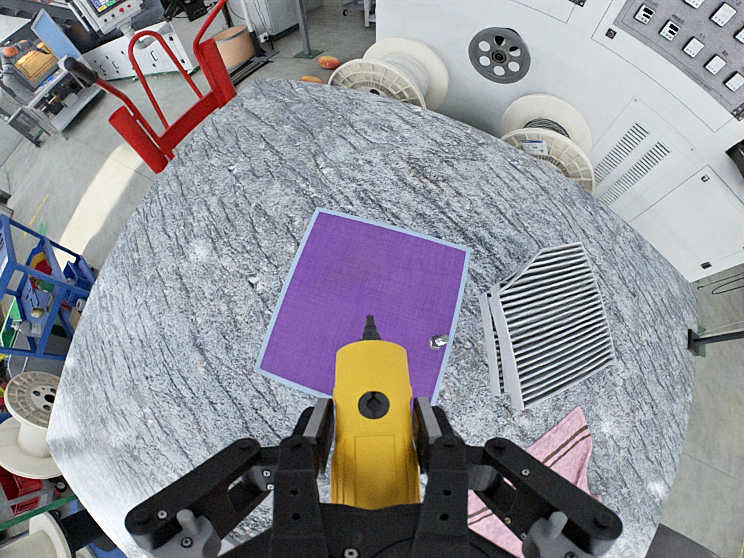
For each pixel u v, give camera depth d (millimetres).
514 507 57
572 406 335
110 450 309
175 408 348
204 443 332
